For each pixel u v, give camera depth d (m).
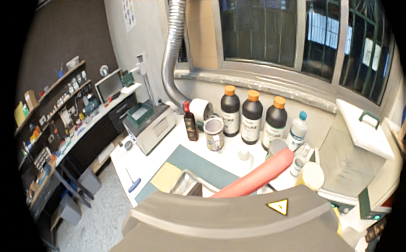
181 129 0.644
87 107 1.047
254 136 0.467
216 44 0.518
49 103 0.497
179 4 0.349
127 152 0.554
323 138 0.364
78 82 0.924
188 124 0.513
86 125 0.881
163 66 0.533
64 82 0.701
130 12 0.689
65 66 0.663
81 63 0.844
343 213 0.144
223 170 0.430
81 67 0.918
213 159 0.477
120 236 0.686
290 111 0.431
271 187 0.078
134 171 0.460
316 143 0.398
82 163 1.083
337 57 0.223
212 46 0.540
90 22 0.822
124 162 0.502
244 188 0.077
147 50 0.806
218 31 0.478
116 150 0.572
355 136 0.111
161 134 0.580
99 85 1.149
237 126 0.525
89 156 1.214
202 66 0.637
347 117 0.150
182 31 0.430
